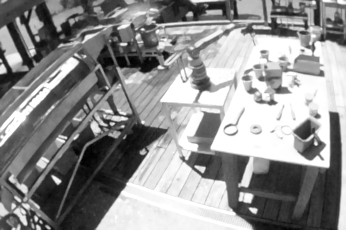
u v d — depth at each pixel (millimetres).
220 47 4692
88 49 2739
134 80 4481
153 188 2529
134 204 2422
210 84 2246
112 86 2902
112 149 2936
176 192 2420
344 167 2011
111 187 2674
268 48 2446
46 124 2164
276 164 2038
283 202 1993
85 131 3252
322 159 1272
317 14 4196
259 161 1903
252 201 2107
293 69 2002
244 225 1949
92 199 2591
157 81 4228
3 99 2136
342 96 2767
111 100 3360
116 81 2952
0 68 10037
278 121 1620
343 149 2172
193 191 2378
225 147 1578
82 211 2483
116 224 2273
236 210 2086
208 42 2055
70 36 5141
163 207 2318
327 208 1774
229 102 3301
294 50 2308
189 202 2291
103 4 7259
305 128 1402
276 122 1619
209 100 2064
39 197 2626
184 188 2434
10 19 4292
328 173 2039
